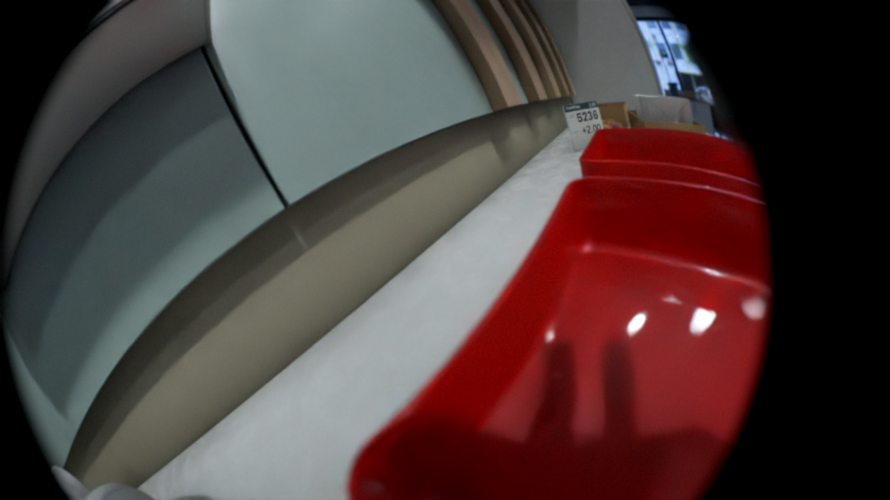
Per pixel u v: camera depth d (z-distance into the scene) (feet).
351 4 0.354
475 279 0.493
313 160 0.443
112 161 0.188
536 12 0.905
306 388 0.448
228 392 0.478
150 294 0.299
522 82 0.839
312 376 0.475
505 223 0.626
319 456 0.292
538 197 0.657
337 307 0.619
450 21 0.517
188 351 0.410
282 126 0.389
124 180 0.221
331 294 0.603
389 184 0.634
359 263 0.631
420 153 0.670
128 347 0.267
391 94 0.500
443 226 0.776
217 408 0.461
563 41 1.174
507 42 0.702
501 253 0.520
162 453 0.340
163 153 0.264
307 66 0.372
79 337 0.169
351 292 0.634
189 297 0.403
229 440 0.381
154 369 0.353
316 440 0.323
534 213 0.590
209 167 0.330
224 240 0.378
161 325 0.365
